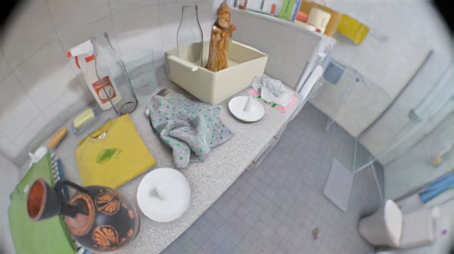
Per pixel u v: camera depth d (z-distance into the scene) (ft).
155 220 0.724
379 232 2.231
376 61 3.172
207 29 2.024
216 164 1.063
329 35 2.451
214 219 3.346
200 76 1.208
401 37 1.642
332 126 6.179
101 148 0.932
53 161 0.699
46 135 0.888
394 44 2.082
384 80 3.306
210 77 1.130
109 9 0.769
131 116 1.246
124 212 0.550
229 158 1.105
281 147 4.943
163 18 1.356
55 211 0.225
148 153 0.967
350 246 2.847
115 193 0.584
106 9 0.743
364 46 3.220
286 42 1.504
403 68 2.279
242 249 2.943
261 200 3.767
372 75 3.663
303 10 2.133
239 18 1.653
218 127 1.255
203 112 1.162
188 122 1.253
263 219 3.450
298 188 4.069
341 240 3.016
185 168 1.014
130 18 1.043
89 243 0.338
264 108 1.516
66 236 0.382
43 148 0.796
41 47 0.407
